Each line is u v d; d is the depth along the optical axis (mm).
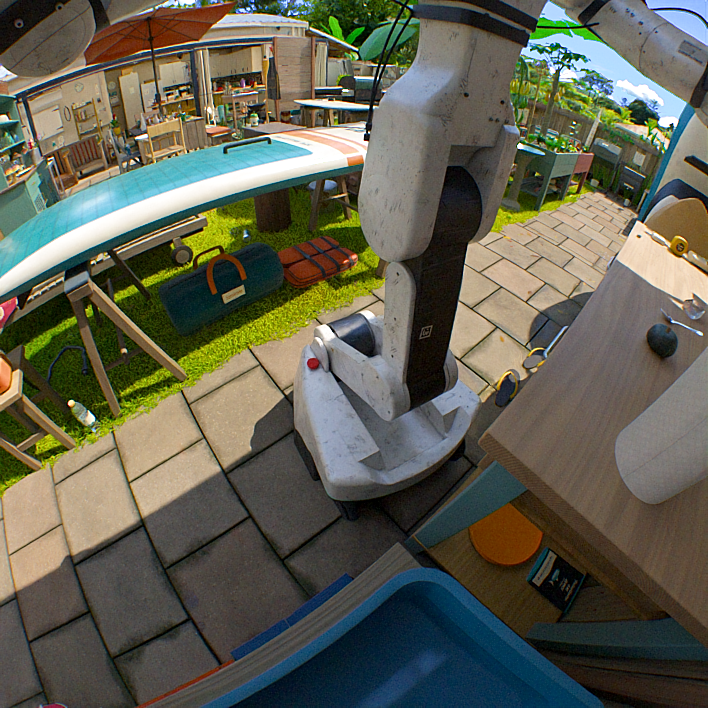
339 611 447
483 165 431
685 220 1098
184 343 1533
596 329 500
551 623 568
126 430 1175
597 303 558
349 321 1041
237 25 5537
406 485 882
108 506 933
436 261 510
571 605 669
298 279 1865
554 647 498
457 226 463
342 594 469
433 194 393
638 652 267
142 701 462
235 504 1032
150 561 831
